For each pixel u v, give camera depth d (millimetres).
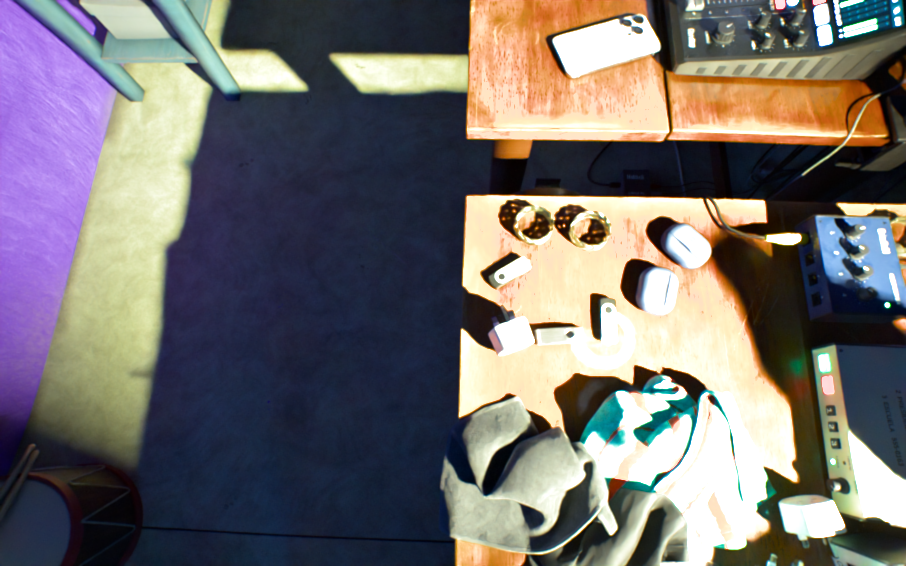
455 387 1326
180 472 1274
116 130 1555
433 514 1242
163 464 1279
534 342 602
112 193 1494
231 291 1405
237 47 1636
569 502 539
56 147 1373
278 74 1604
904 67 704
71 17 1309
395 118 1555
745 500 516
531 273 627
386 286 1405
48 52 1359
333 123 1552
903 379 542
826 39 648
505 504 549
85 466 1206
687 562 536
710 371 591
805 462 562
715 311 611
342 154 1522
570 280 623
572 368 593
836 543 519
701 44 677
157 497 1257
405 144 1529
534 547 528
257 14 1673
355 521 1239
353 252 1434
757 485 534
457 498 552
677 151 1505
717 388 586
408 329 1370
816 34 658
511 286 622
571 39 712
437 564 1211
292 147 1530
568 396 585
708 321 608
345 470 1272
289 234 1451
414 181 1495
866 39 635
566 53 705
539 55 716
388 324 1375
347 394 1324
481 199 655
